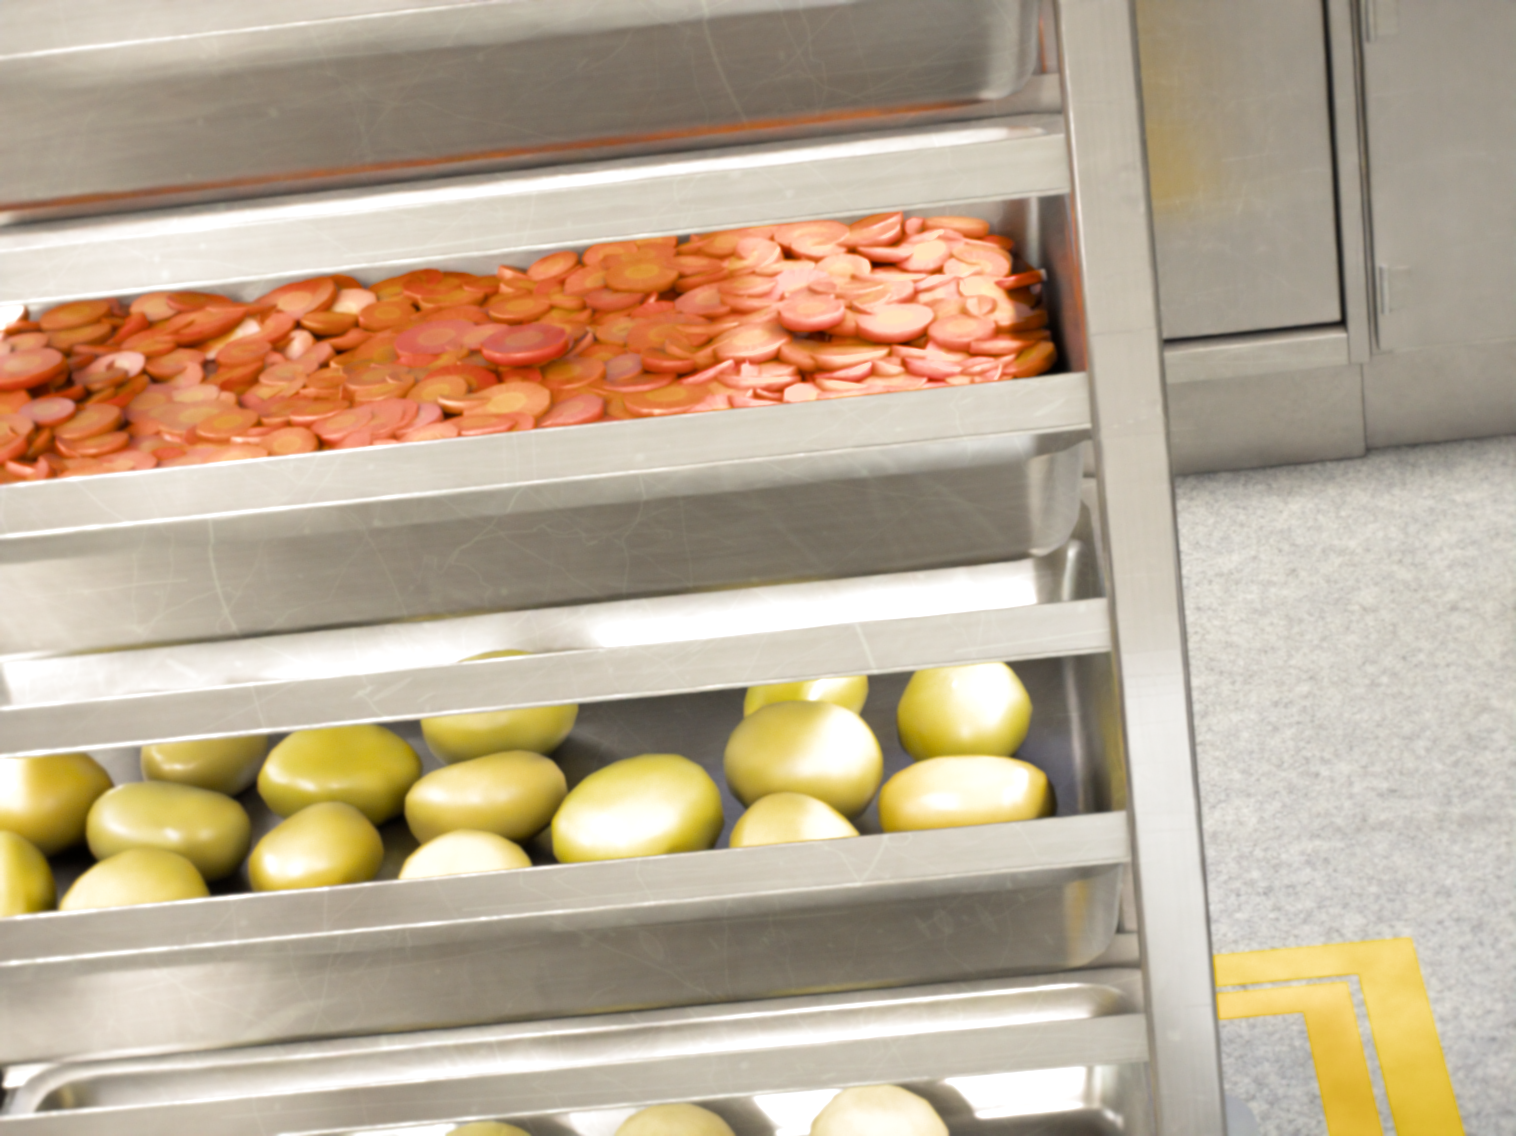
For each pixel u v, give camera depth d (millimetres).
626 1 1145
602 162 1493
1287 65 3616
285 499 1202
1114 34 1103
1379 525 3712
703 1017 1653
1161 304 3725
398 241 1163
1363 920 3009
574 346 1382
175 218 1497
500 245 1163
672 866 1257
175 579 1239
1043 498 1221
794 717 1406
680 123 1170
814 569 1235
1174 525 1171
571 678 1227
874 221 1460
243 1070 1670
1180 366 3725
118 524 1208
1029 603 1552
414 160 1180
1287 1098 2783
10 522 1208
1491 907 3003
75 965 1298
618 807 1371
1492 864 3066
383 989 1307
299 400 1373
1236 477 3867
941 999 1645
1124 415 1155
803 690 1465
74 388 1399
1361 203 3648
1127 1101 1628
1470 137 3615
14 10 1134
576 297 1433
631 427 1188
